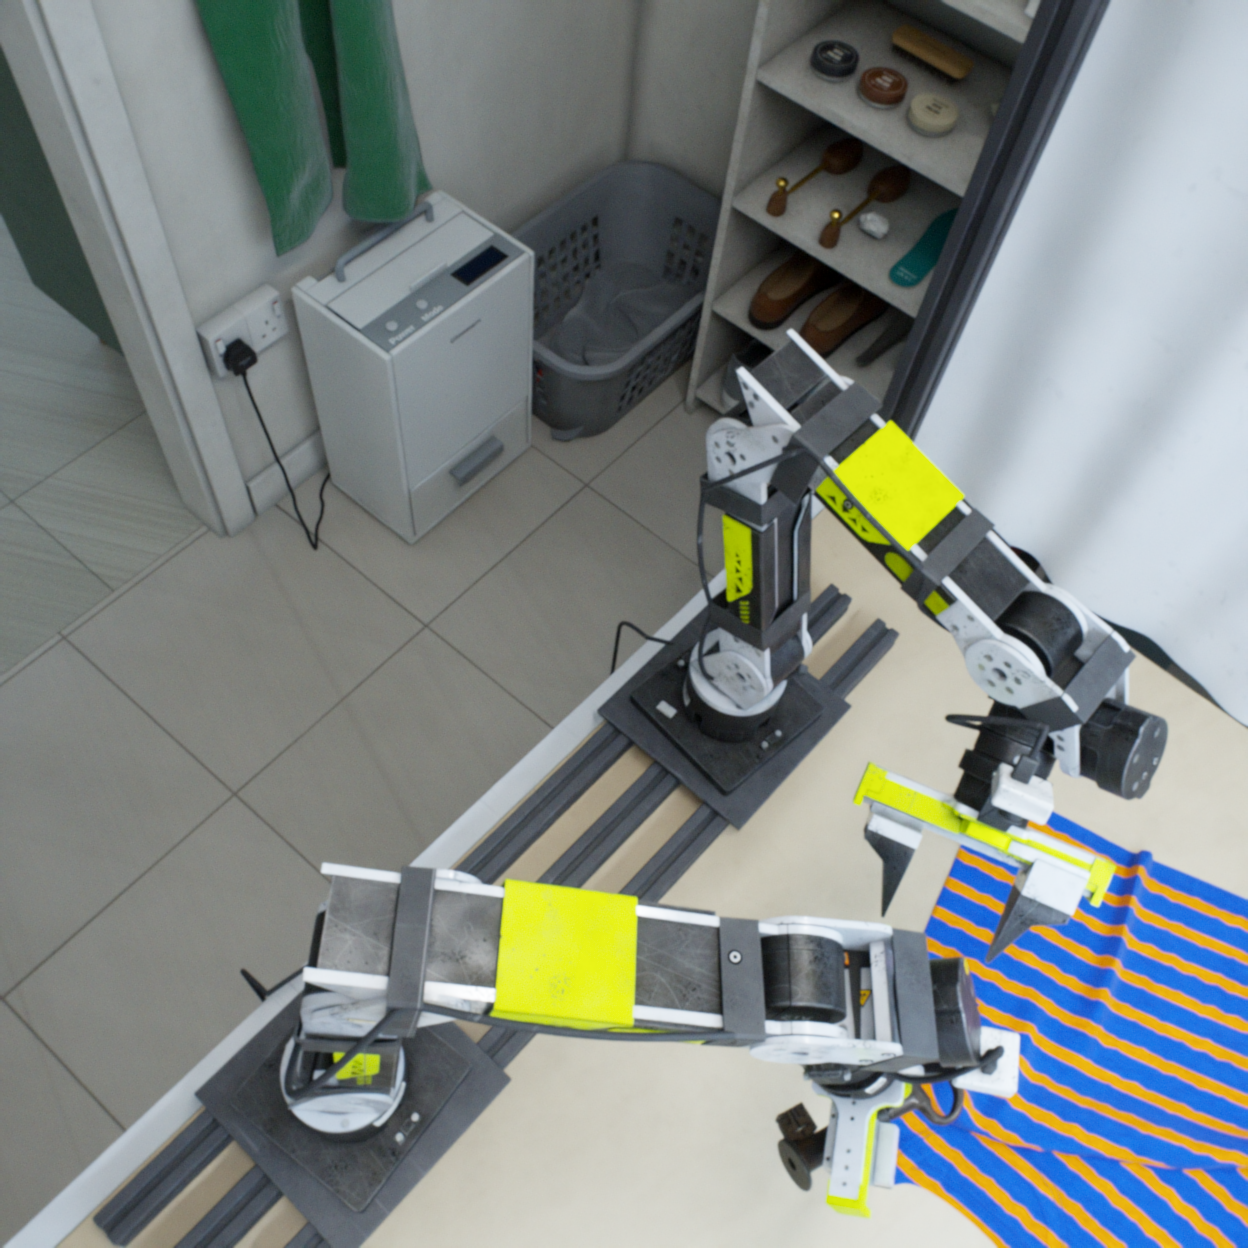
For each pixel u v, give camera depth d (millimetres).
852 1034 702
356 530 2300
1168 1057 1100
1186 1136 1053
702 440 2479
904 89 1784
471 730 2103
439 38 1911
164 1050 1797
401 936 602
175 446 2074
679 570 2309
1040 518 1337
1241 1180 1050
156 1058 1791
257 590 2215
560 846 1162
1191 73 912
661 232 2585
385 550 2281
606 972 629
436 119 2023
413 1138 972
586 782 1168
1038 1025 1101
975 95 1830
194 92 1608
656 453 2452
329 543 2280
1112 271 1065
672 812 1189
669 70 2338
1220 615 1237
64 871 1922
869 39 1883
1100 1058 1095
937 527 817
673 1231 998
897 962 679
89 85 1465
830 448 801
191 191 1706
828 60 1806
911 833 865
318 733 2078
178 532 2267
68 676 2097
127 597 2187
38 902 1894
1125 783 798
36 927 1874
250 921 1904
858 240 1998
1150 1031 1111
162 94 1571
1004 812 790
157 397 1963
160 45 1525
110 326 2203
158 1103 1021
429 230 1990
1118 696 839
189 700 2092
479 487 2348
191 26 1543
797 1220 1010
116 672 2109
